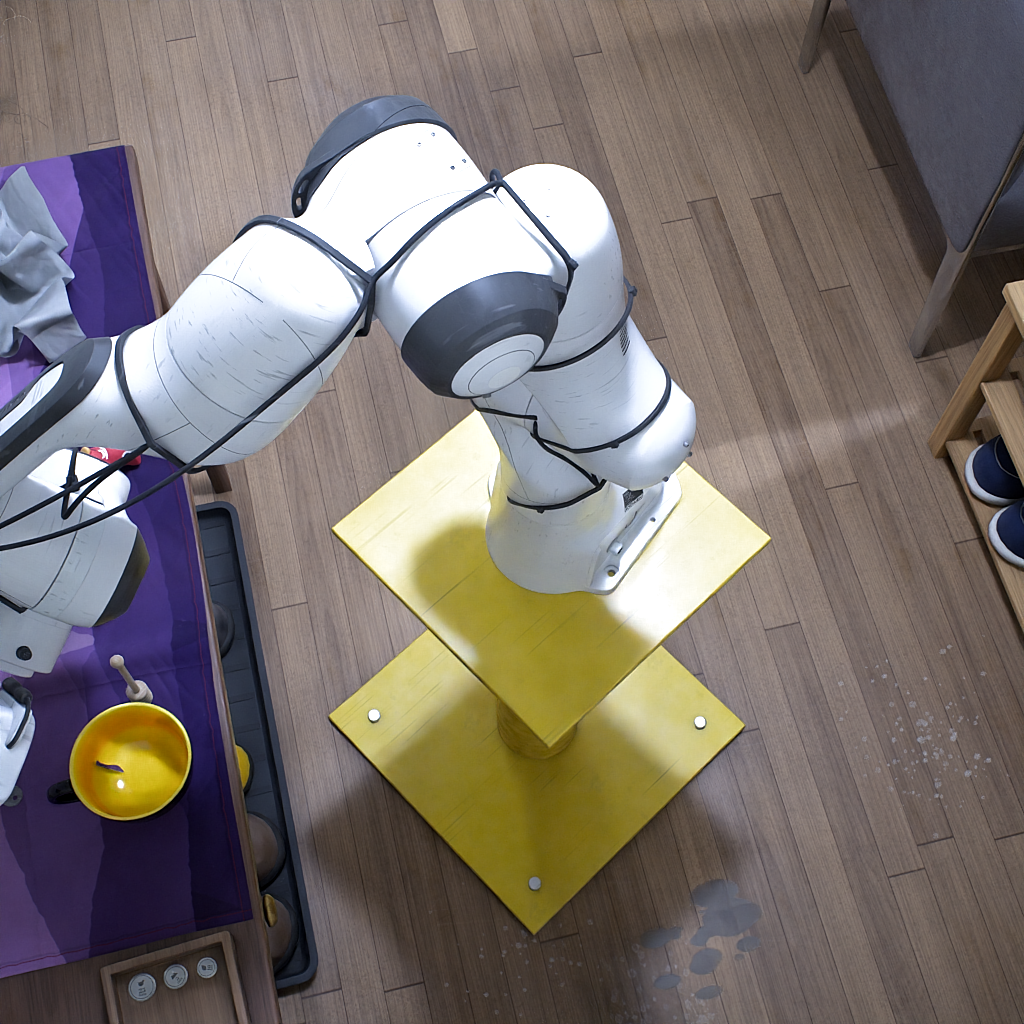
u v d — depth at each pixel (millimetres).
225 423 962
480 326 911
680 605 1557
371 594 2322
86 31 2805
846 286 2579
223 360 930
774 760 2215
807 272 2591
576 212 1003
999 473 2276
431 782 2181
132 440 987
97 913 1327
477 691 2242
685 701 2239
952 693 2264
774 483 2413
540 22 2828
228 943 1297
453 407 2467
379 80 2763
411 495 1608
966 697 2261
